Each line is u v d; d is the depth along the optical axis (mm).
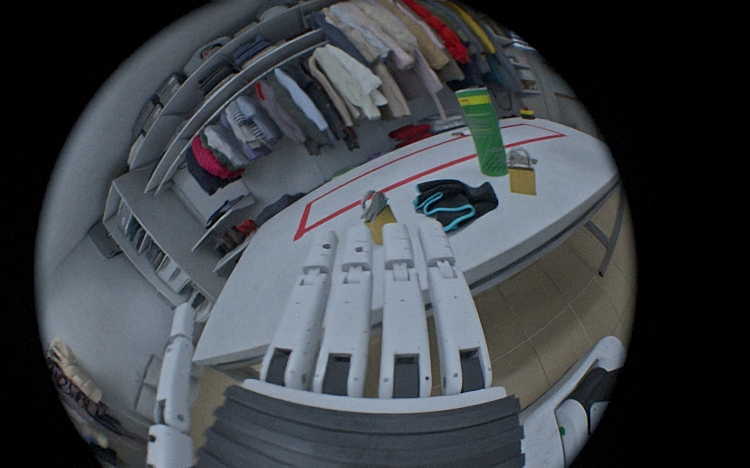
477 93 139
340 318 65
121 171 705
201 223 1641
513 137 305
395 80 825
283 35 511
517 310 599
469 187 222
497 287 739
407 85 807
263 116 848
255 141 896
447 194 244
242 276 545
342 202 517
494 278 202
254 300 390
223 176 993
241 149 1074
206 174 914
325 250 96
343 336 60
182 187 1351
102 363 648
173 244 1253
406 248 83
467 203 213
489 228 191
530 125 302
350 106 747
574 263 431
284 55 581
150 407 823
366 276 78
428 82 576
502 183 223
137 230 1130
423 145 586
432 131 975
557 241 152
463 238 207
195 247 1365
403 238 88
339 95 720
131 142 656
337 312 68
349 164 1398
